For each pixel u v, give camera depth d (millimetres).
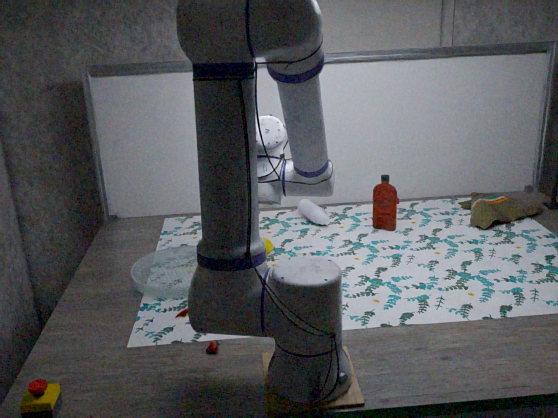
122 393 1357
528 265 1874
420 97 2369
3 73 2356
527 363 1396
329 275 1242
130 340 1564
